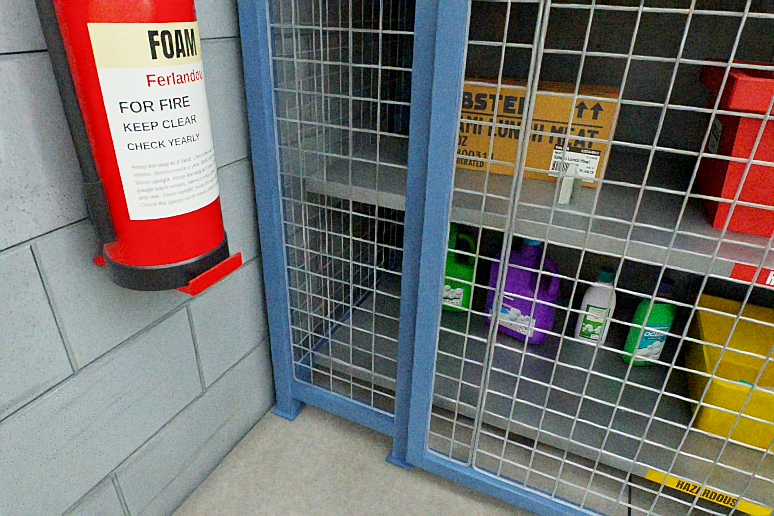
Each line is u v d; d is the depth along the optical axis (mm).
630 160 1141
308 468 1008
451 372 1111
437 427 1118
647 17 1084
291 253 1021
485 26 1236
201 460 952
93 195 503
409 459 962
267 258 948
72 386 655
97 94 474
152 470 832
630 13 1095
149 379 781
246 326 993
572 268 1402
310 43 978
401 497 955
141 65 471
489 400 1035
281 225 924
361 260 1350
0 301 546
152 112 494
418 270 808
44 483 646
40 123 544
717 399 906
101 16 442
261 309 1029
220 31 756
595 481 1000
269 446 1054
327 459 1030
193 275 589
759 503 701
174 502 904
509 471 1017
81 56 458
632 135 1195
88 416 689
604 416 1003
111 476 751
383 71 1305
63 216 593
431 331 805
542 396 1050
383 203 901
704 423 947
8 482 599
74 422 670
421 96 684
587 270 1385
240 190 884
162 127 505
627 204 877
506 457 1049
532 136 951
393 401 1188
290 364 1073
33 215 559
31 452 619
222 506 924
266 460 1022
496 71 1270
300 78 911
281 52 902
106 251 576
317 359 1158
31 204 555
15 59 506
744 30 1020
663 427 980
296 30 928
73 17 443
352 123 1130
